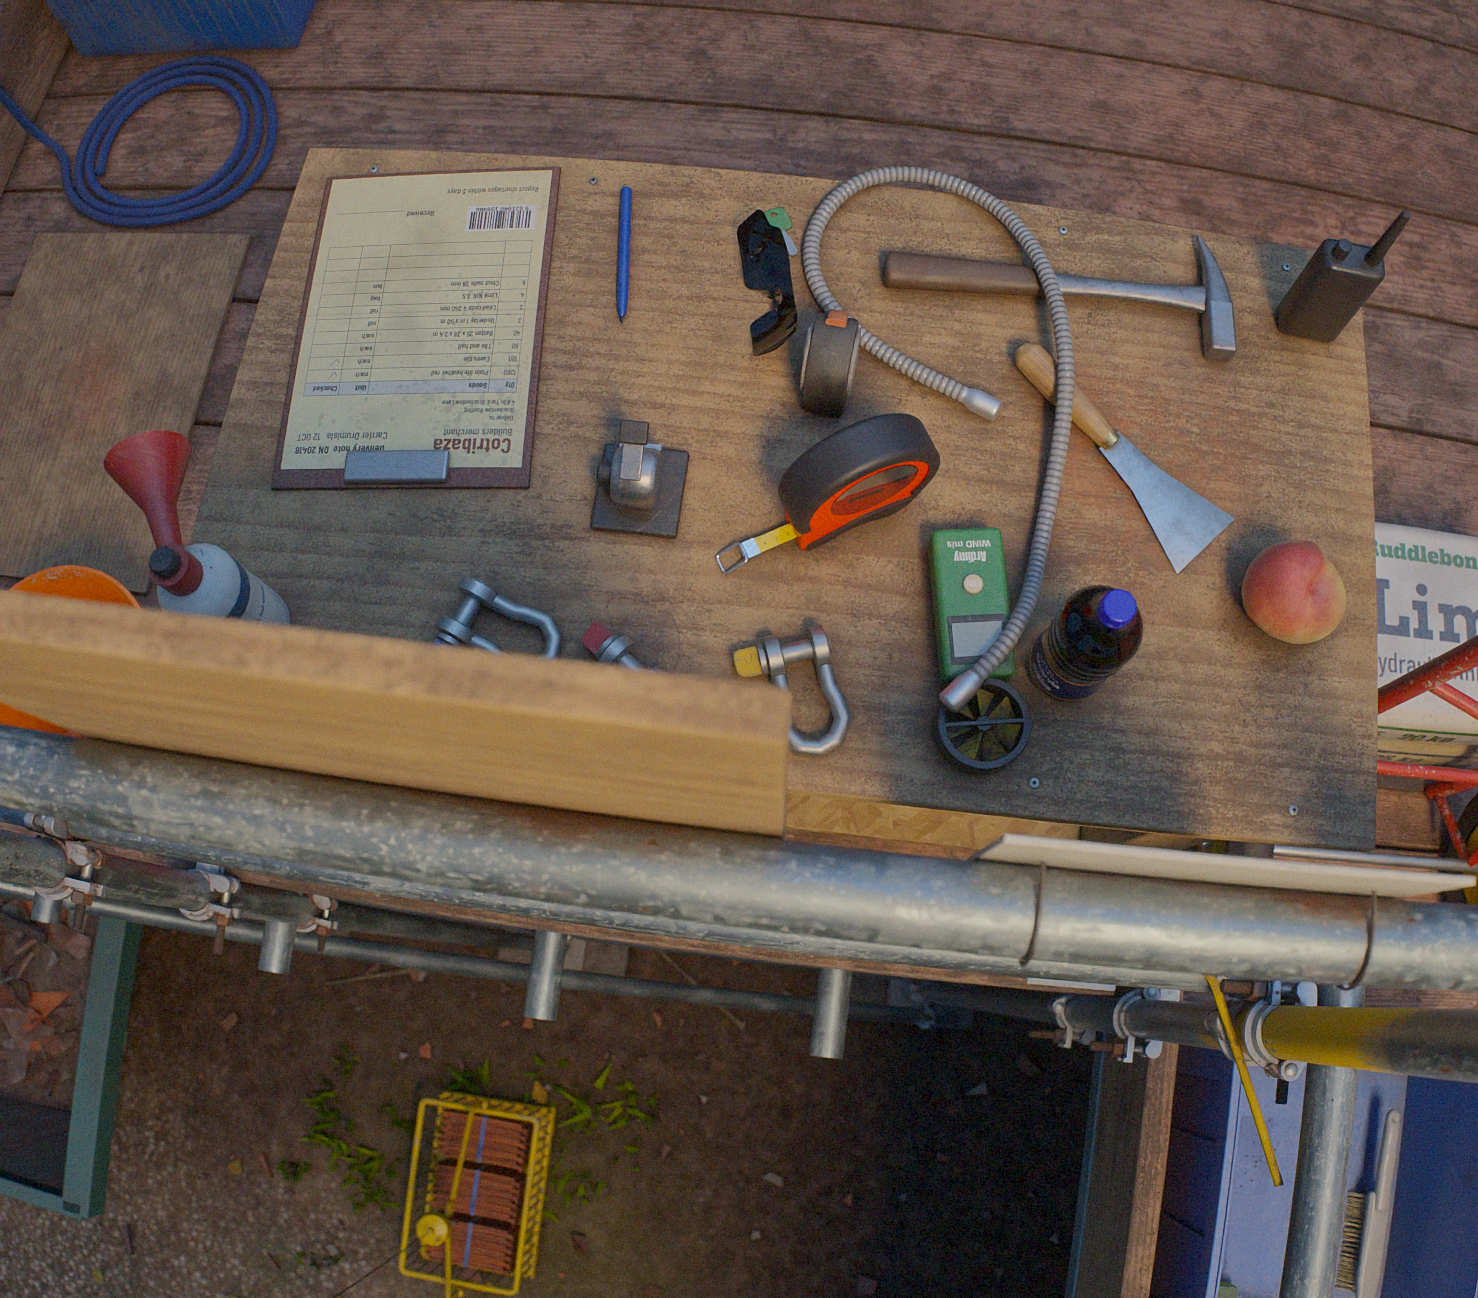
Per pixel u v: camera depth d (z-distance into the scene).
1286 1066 0.978
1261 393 1.003
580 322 1.022
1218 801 0.914
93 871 1.153
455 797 0.620
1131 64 2.055
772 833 0.613
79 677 0.435
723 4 2.090
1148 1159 1.413
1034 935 0.585
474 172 1.060
